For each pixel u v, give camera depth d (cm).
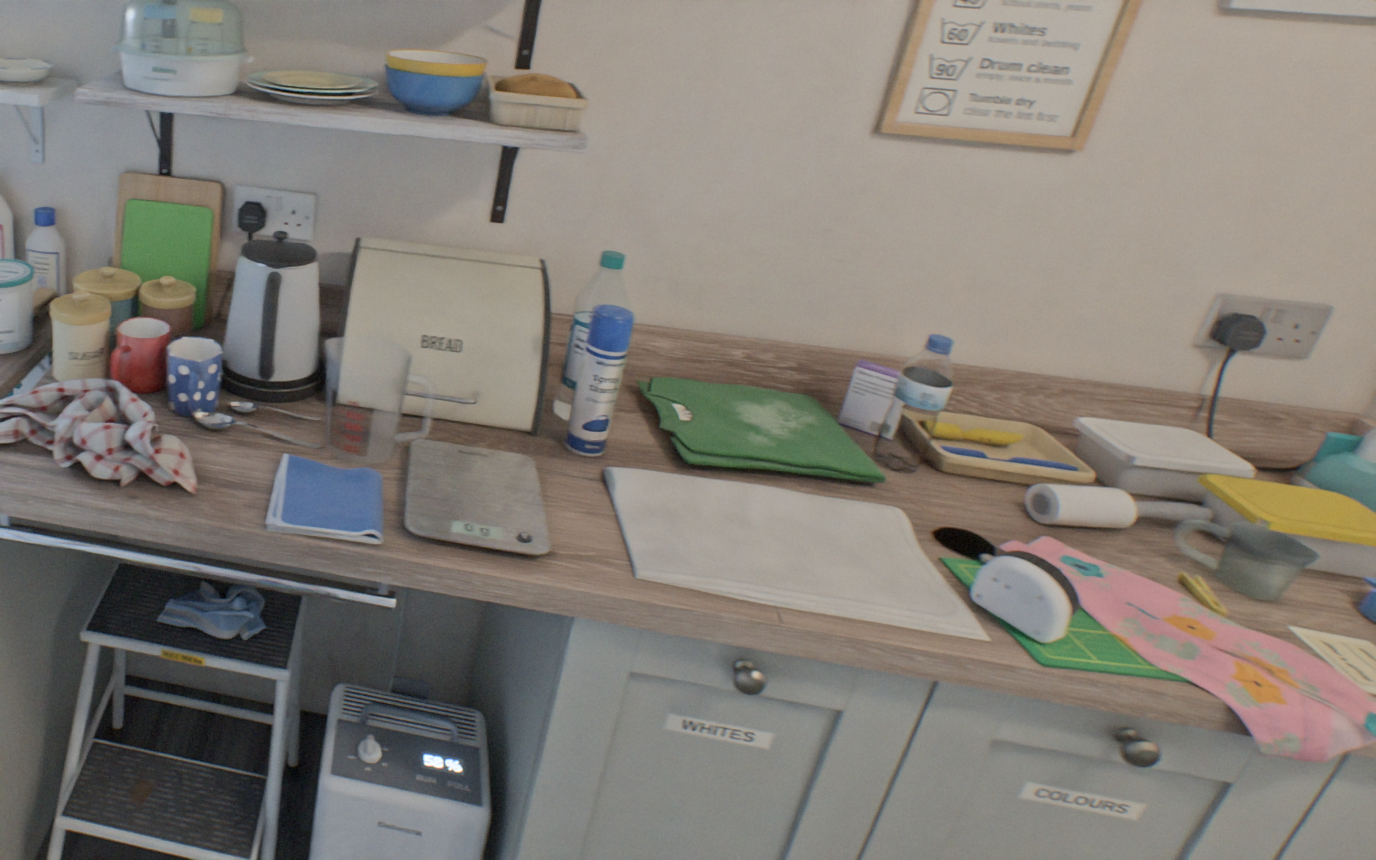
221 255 164.7
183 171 160.6
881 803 107.7
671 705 109.1
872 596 103.7
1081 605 104.8
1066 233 136.6
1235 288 134.7
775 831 112.4
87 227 168.0
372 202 155.8
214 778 154.7
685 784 112.6
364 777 129.8
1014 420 145.7
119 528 112.7
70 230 168.9
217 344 134.9
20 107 162.5
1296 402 138.4
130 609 157.4
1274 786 96.8
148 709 195.6
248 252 136.8
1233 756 96.6
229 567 115.0
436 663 186.6
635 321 154.0
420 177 152.7
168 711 195.4
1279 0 120.3
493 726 152.1
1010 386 144.0
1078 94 129.5
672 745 111.0
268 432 128.5
